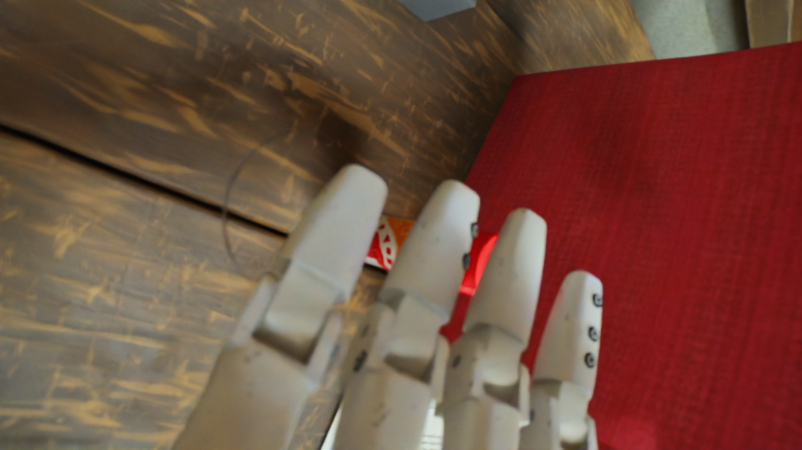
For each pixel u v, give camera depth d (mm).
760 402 107
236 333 55
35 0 110
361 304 210
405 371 71
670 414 121
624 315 148
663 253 149
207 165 154
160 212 145
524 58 272
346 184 75
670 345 132
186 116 146
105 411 138
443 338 76
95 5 120
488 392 77
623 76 204
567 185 195
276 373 54
